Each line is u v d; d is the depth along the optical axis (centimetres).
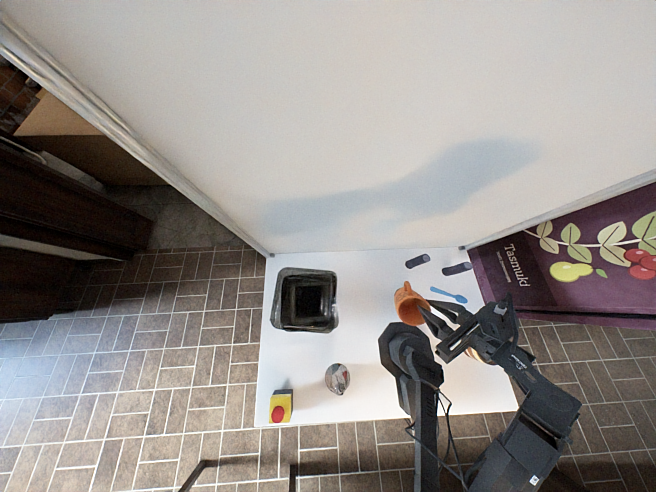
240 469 103.2
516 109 20.1
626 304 62.9
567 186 35.3
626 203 61.9
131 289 137.3
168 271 142.3
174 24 13.0
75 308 132.2
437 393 45.5
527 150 26.0
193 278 140.6
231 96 17.6
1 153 82.5
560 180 33.3
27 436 107.3
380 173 29.3
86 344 124.2
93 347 123.7
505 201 40.0
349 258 72.6
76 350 122.9
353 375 58.9
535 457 20.4
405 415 55.4
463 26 13.7
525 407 23.5
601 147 26.0
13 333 126.2
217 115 19.3
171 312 131.9
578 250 74.0
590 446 108.1
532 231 89.8
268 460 104.6
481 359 54.7
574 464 105.2
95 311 131.6
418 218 46.6
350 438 108.3
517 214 46.9
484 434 109.5
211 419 110.8
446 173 30.1
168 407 112.7
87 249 117.7
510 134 23.2
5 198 82.6
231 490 100.2
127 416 111.0
